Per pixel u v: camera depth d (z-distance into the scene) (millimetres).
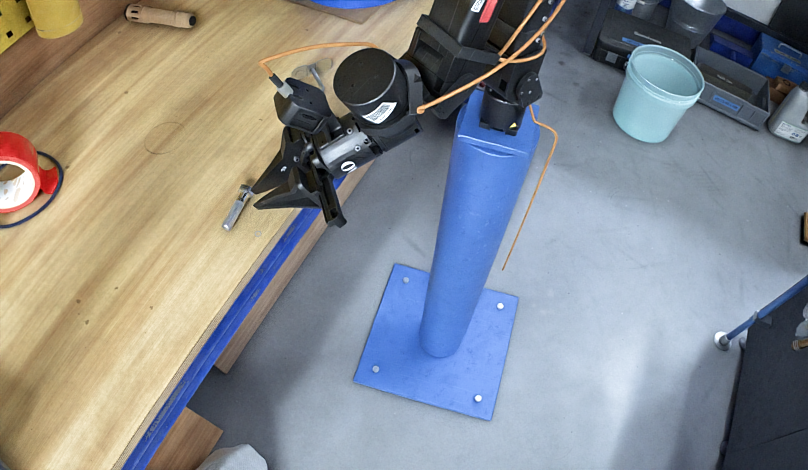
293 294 1517
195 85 699
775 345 1202
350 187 1704
